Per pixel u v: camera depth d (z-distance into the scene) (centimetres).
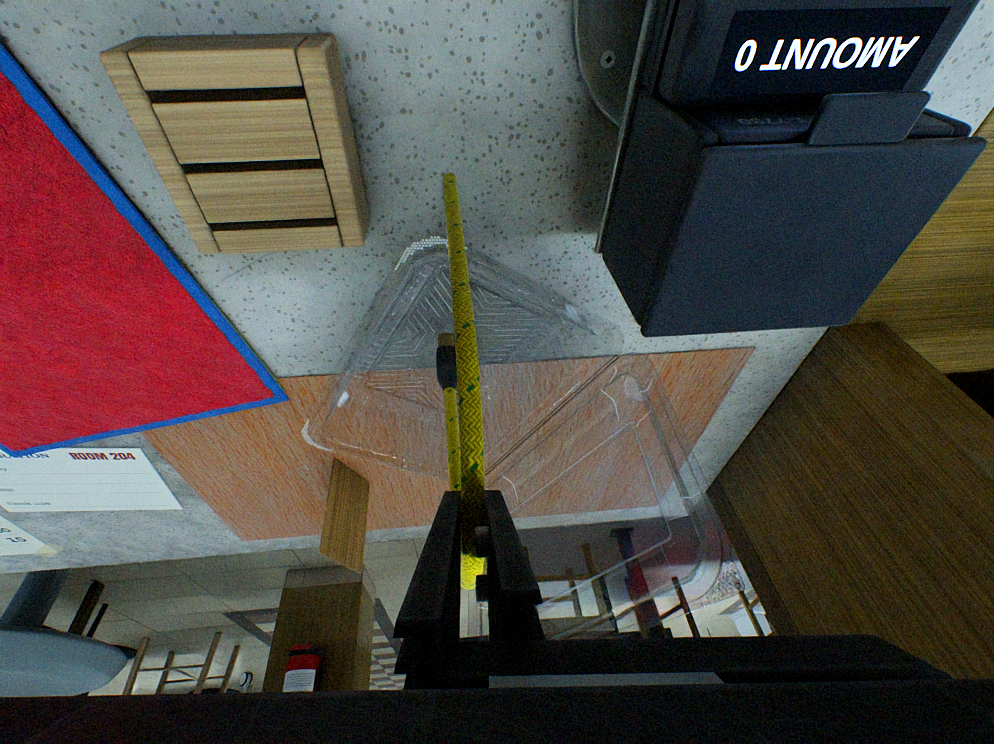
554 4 17.8
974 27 19.7
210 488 41.0
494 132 21.1
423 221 24.1
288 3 17.1
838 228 13.8
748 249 14.1
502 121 20.8
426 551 6.7
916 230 14.1
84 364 28.6
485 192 23.2
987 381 39.6
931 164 12.6
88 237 22.6
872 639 5.0
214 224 20.5
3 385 29.3
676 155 13.4
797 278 15.1
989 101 22.1
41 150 19.6
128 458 36.7
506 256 26.1
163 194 21.9
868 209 13.4
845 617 33.2
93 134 19.7
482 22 18.1
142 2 16.7
